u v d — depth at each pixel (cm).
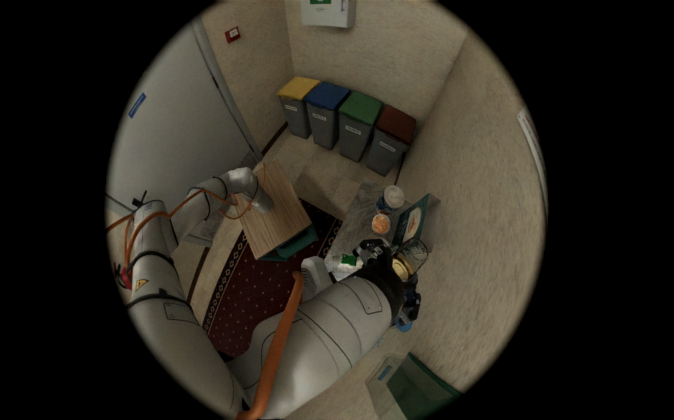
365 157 168.6
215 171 113.2
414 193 84.5
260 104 123.7
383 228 59.2
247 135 129.2
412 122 110.5
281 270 134.4
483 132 27.8
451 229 36.5
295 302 8.9
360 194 69.4
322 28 77.9
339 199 154.3
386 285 13.8
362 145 137.0
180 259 98.3
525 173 10.2
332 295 11.7
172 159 66.8
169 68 28.1
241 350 106.2
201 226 118.4
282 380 5.3
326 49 97.9
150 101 29.1
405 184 113.7
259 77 102.1
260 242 78.0
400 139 105.2
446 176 50.6
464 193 35.0
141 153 38.8
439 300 27.6
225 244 140.8
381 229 57.9
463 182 37.0
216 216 135.4
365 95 119.4
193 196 27.3
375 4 41.9
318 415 26.3
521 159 11.3
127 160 28.3
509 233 13.7
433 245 38.9
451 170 47.4
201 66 49.7
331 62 109.6
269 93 125.3
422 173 82.4
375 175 162.0
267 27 67.4
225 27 40.1
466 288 20.8
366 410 17.0
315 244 141.4
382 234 64.2
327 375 6.0
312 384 5.3
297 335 7.3
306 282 17.0
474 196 29.5
